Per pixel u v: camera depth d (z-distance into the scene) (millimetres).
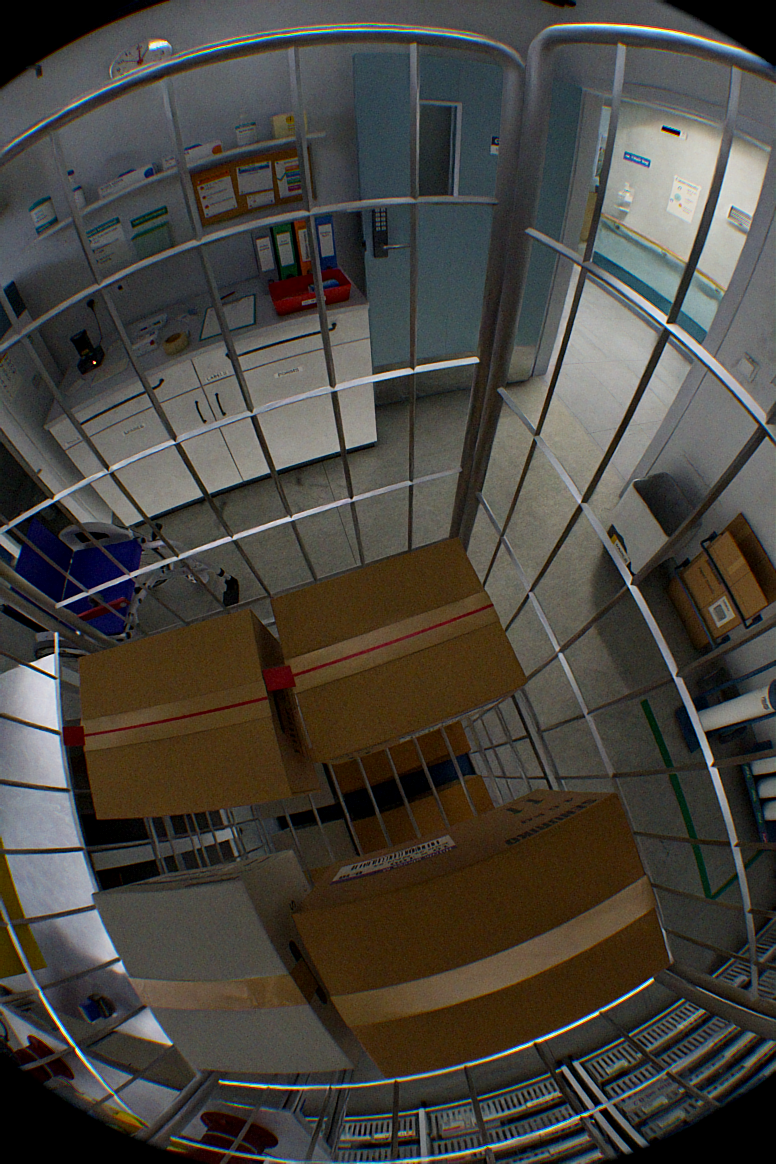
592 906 265
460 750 1075
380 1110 529
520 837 327
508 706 1548
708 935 914
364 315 1395
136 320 1464
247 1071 166
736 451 1167
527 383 2442
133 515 1805
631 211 2357
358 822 982
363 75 634
